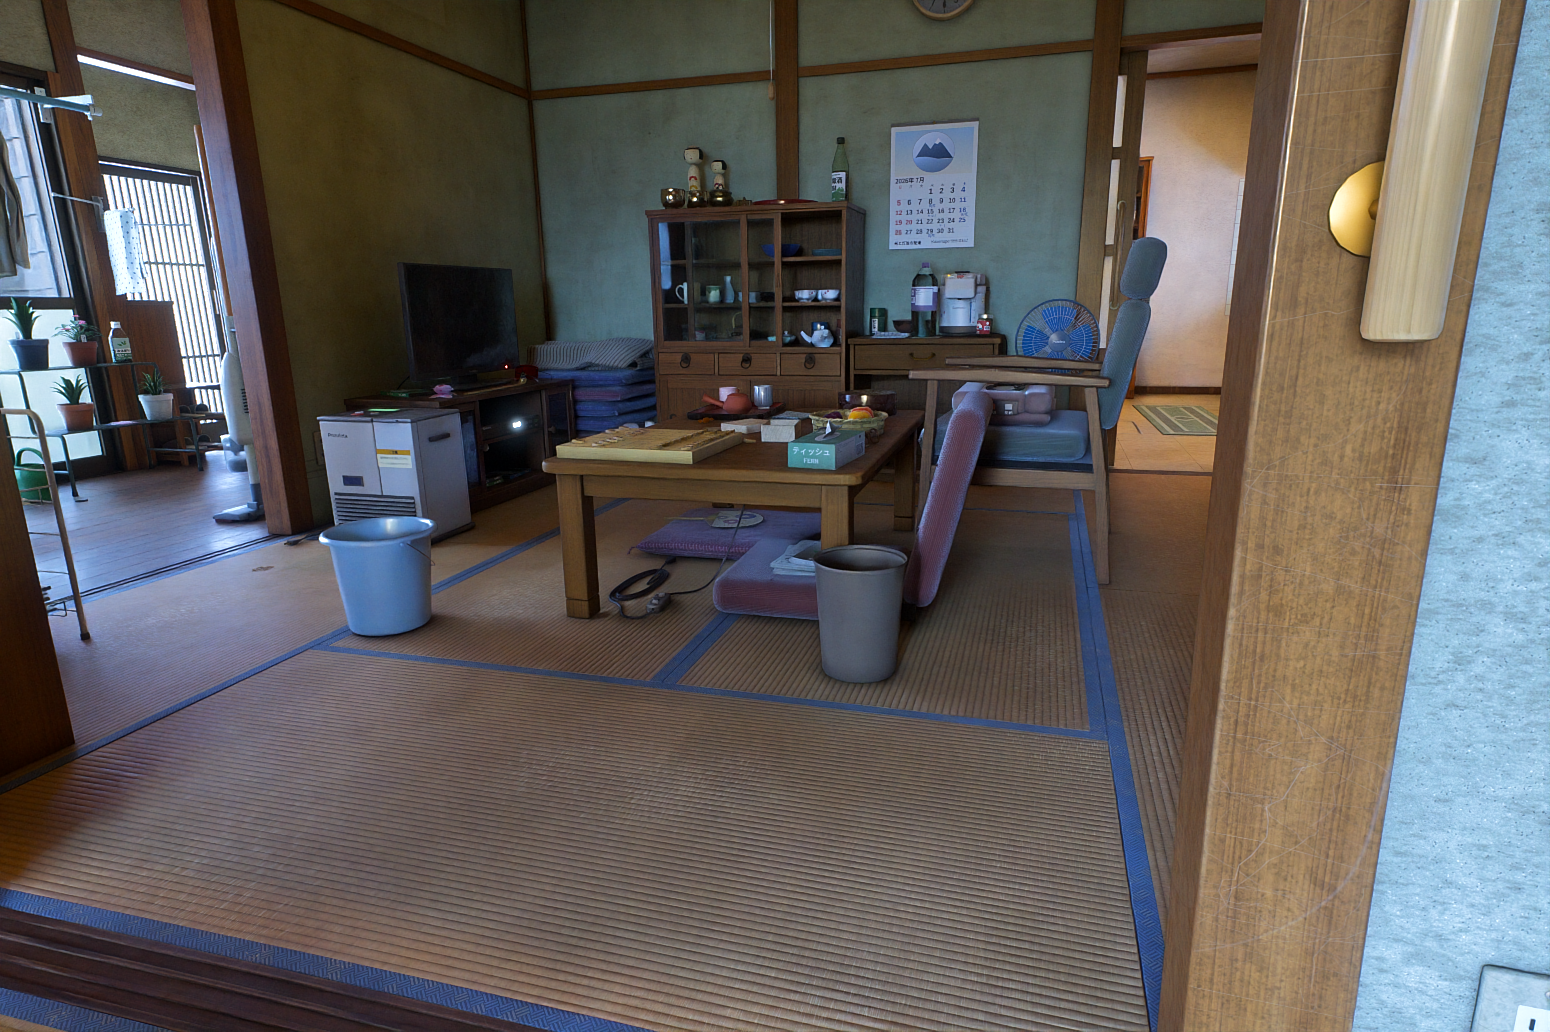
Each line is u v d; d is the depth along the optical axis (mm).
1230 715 648
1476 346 568
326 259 3523
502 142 4596
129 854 1433
